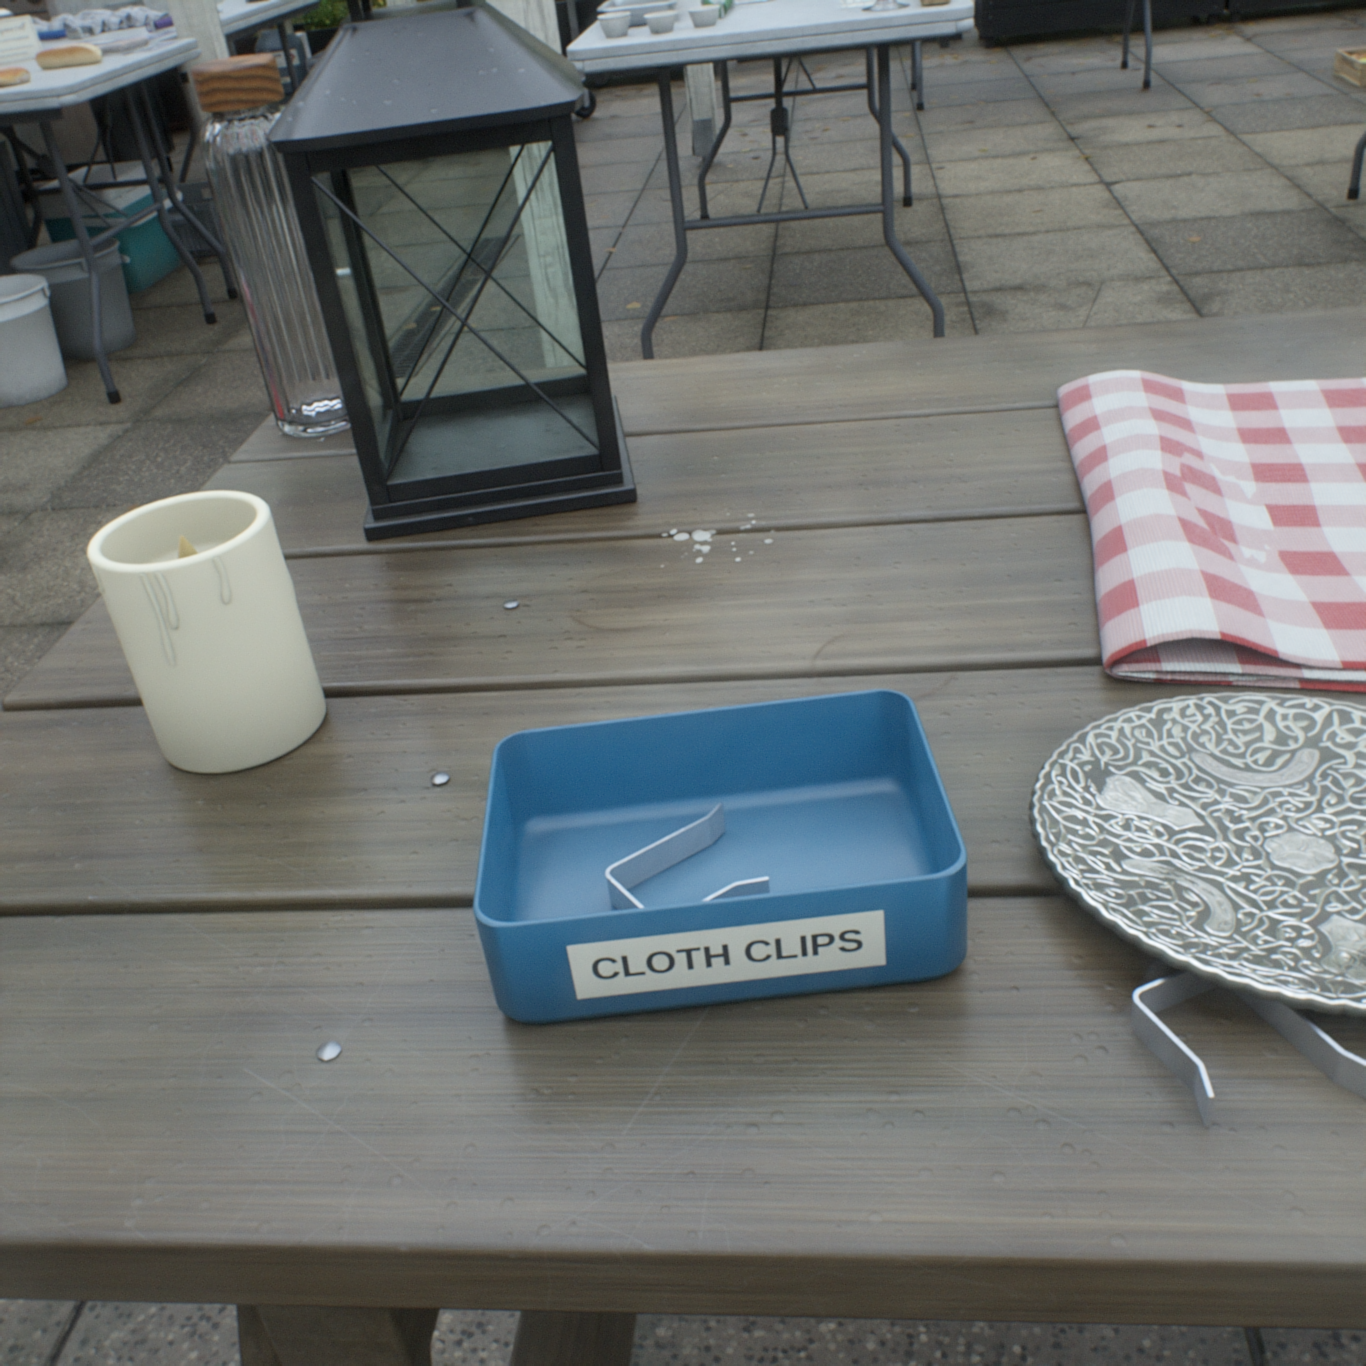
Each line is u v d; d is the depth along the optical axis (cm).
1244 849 45.8
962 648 59.3
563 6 670.7
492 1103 40.5
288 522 79.0
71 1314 121.6
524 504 75.3
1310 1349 106.6
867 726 49.7
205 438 312.7
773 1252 35.4
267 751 57.2
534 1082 41.0
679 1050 41.4
